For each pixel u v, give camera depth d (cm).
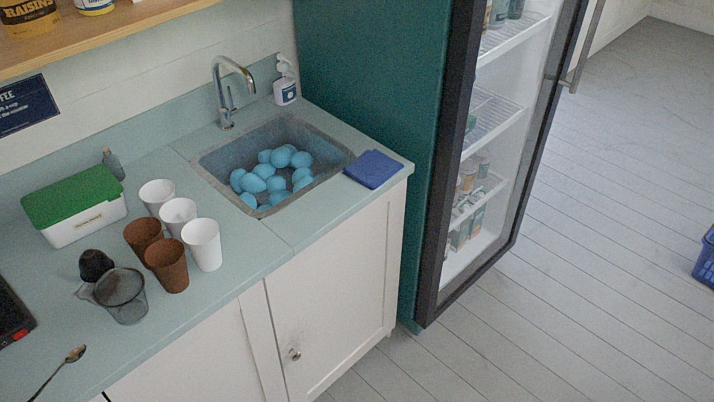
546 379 194.5
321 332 160.5
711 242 229.2
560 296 220.9
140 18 104.5
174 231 116.2
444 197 149.5
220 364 129.7
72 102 126.9
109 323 107.9
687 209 257.0
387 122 151.0
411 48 129.8
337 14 143.2
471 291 223.2
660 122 308.5
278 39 162.2
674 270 230.2
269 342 139.7
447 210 155.3
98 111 132.6
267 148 163.1
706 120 309.5
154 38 133.4
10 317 104.4
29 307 110.9
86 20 104.1
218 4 141.5
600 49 371.4
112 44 126.7
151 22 105.5
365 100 153.3
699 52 367.1
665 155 286.8
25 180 126.7
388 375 196.2
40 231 117.2
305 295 142.4
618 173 276.5
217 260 116.0
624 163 282.2
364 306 173.4
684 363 198.5
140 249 111.1
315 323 154.7
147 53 134.1
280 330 140.6
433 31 122.1
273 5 154.5
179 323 107.8
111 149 138.8
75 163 133.6
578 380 194.0
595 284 225.2
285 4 157.4
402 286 192.5
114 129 136.6
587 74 347.6
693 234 245.2
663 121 309.2
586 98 327.3
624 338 206.4
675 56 363.4
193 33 140.5
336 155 150.6
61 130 128.3
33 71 117.2
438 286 183.3
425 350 203.5
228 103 158.9
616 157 285.9
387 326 195.1
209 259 113.8
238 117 159.8
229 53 151.9
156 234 117.8
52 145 128.5
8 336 102.3
